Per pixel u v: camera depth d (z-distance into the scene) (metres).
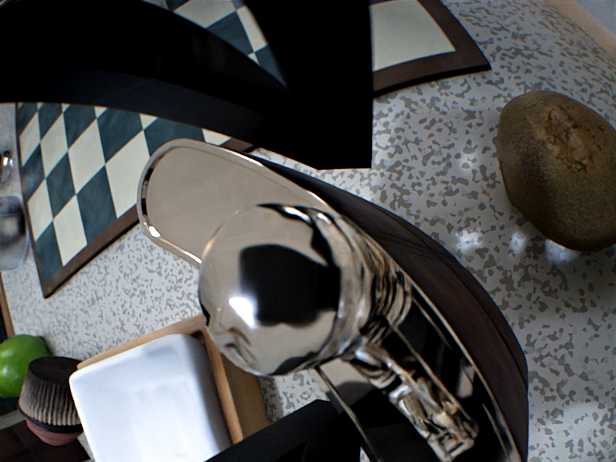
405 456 0.059
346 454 0.064
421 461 0.058
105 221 0.201
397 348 0.053
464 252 0.118
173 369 0.182
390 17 0.075
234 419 0.164
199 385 0.153
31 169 0.223
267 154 0.139
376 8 0.073
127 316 0.232
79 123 0.177
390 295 0.050
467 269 0.120
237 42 0.109
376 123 0.110
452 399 0.051
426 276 0.054
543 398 0.123
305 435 0.069
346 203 0.057
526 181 0.079
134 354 0.164
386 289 0.050
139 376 0.197
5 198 0.242
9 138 0.234
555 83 0.063
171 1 0.101
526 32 0.050
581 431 0.118
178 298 0.202
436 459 0.056
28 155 0.219
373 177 0.122
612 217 0.068
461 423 0.051
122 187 0.182
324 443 0.067
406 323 0.051
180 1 0.100
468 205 0.109
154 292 0.210
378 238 0.053
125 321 0.235
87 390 0.216
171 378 0.196
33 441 0.315
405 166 0.114
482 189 0.104
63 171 0.204
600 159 0.057
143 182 0.063
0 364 0.270
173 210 0.063
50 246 0.244
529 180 0.077
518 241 0.105
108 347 0.256
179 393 0.198
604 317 0.098
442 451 0.051
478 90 0.083
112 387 0.222
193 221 0.062
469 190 0.106
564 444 0.124
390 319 0.052
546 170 0.070
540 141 0.066
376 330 0.053
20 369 0.277
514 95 0.077
